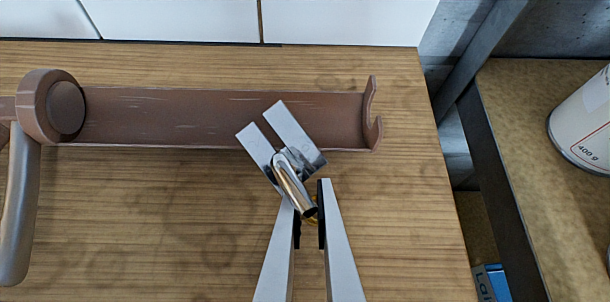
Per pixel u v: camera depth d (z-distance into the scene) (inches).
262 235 8.83
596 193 10.49
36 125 8.48
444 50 13.66
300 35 11.83
